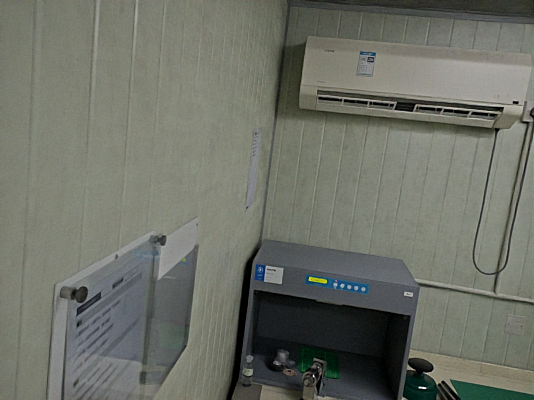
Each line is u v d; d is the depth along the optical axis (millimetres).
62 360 499
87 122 486
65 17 424
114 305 608
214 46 951
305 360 2117
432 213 2214
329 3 2151
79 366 533
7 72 359
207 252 1150
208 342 1339
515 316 2220
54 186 442
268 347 2203
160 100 685
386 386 1991
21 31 369
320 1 2143
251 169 1698
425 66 1946
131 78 579
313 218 2293
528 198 2150
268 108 1970
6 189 376
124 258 624
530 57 1913
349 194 2254
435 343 2293
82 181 492
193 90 844
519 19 2057
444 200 2200
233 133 1273
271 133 2219
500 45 2083
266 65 1734
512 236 2180
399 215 2236
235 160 1359
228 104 1158
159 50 657
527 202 2153
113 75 530
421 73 1952
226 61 1075
